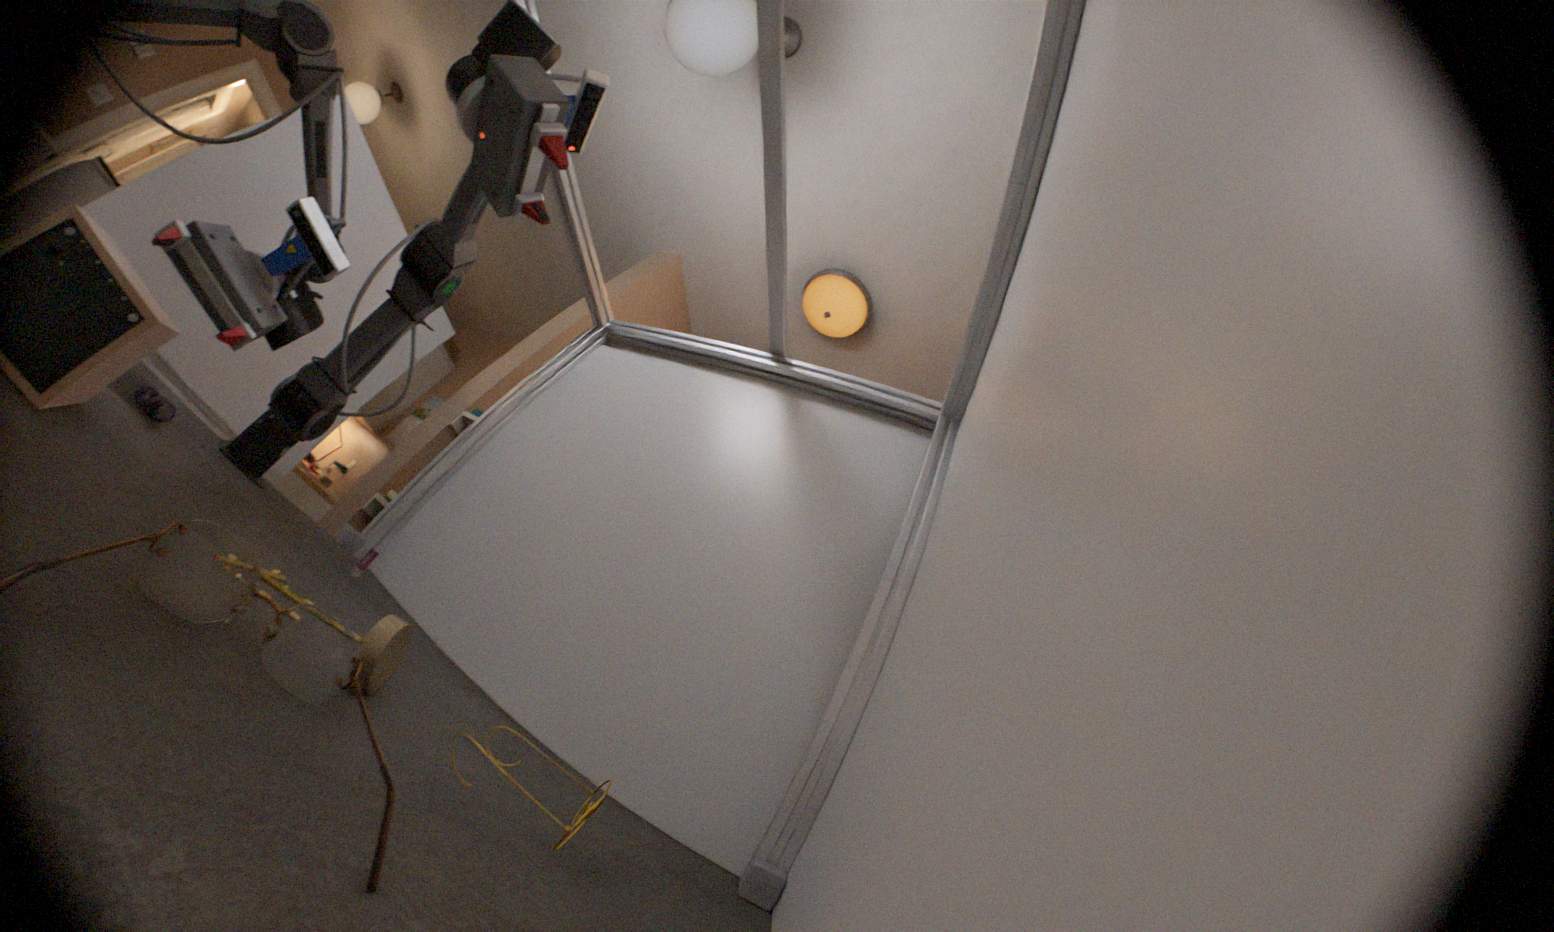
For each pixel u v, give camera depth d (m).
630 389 0.888
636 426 0.811
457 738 0.275
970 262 1.172
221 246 0.217
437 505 0.715
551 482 0.733
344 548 0.582
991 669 0.131
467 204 0.406
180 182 0.538
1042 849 0.057
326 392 0.442
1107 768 0.052
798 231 1.380
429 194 2.039
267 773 0.090
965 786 0.104
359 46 1.295
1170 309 0.077
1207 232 0.062
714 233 1.536
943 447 0.696
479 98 0.243
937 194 1.067
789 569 0.605
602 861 0.232
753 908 0.287
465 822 0.168
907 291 1.359
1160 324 0.081
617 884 0.209
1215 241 0.058
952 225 1.115
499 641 0.547
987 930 0.056
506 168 0.271
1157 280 0.085
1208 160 0.060
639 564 0.621
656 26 0.967
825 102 0.998
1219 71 0.052
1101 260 0.136
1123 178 0.119
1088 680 0.071
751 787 0.429
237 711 0.100
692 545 0.638
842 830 0.231
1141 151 0.102
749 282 1.645
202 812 0.057
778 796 0.421
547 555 0.637
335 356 0.443
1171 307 0.076
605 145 1.399
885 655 0.480
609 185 1.547
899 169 1.063
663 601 0.583
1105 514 0.090
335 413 0.468
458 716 0.326
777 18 0.394
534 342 1.284
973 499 0.309
